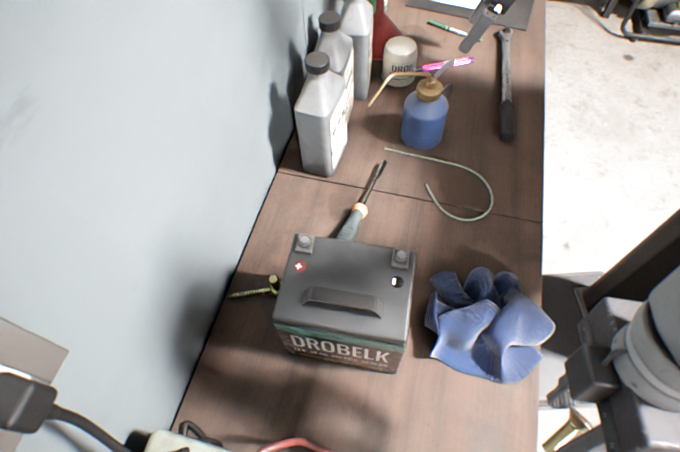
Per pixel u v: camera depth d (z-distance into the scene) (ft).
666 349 0.850
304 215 2.647
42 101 1.039
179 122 1.645
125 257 1.486
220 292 2.371
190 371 2.189
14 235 1.037
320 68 2.199
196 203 1.906
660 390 0.891
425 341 2.213
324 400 2.087
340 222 2.609
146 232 1.579
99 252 1.351
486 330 2.073
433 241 2.513
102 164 1.286
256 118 2.373
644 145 6.551
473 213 2.599
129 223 1.471
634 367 0.924
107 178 1.320
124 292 1.519
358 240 2.539
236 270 2.476
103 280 1.396
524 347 2.164
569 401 1.352
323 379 2.139
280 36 2.466
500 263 2.420
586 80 7.344
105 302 1.427
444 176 2.752
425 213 2.614
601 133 6.712
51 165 1.104
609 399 1.021
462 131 2.943
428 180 2.741
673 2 7.484
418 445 1.966
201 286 2.122
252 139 2.379
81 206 1.237
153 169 1.544
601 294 4.116
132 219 1.483
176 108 1.606
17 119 0.983
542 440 4.545
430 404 2.055
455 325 2.087
